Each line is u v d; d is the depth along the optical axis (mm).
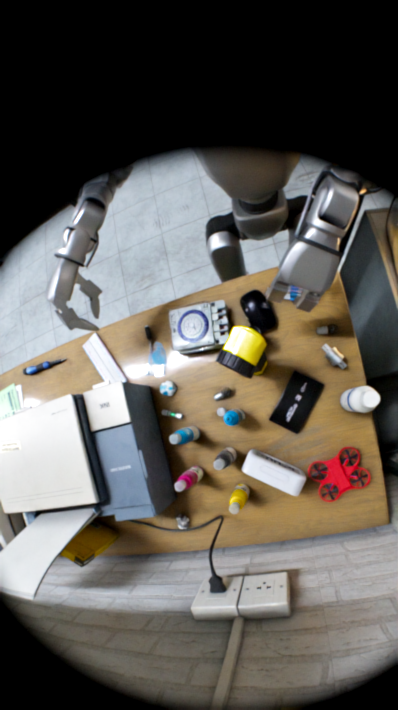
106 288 1454
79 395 524
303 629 348
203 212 1295
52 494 534
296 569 502
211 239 625
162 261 1369
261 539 617
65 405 507
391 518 581
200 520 645
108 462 535
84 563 561
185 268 1347
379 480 549
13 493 564
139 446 527
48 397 706
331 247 328
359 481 558
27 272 1573
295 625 360
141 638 389
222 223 601
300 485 514
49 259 1524
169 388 607
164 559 663
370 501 557
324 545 564
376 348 858
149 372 630
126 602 499
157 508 543
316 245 326
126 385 526
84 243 393
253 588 432
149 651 357
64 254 385
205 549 675
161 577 577
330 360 529
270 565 538
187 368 613
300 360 559
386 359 799
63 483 525
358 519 566
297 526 596
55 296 398
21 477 552
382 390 1212
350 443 555
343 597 392
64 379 688
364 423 545
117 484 536
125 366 645
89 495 512
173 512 658
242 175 398
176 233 1337
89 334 659
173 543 667
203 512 641
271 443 590
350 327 531
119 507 541
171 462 645
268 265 1260
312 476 560
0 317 1659
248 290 566
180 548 664
